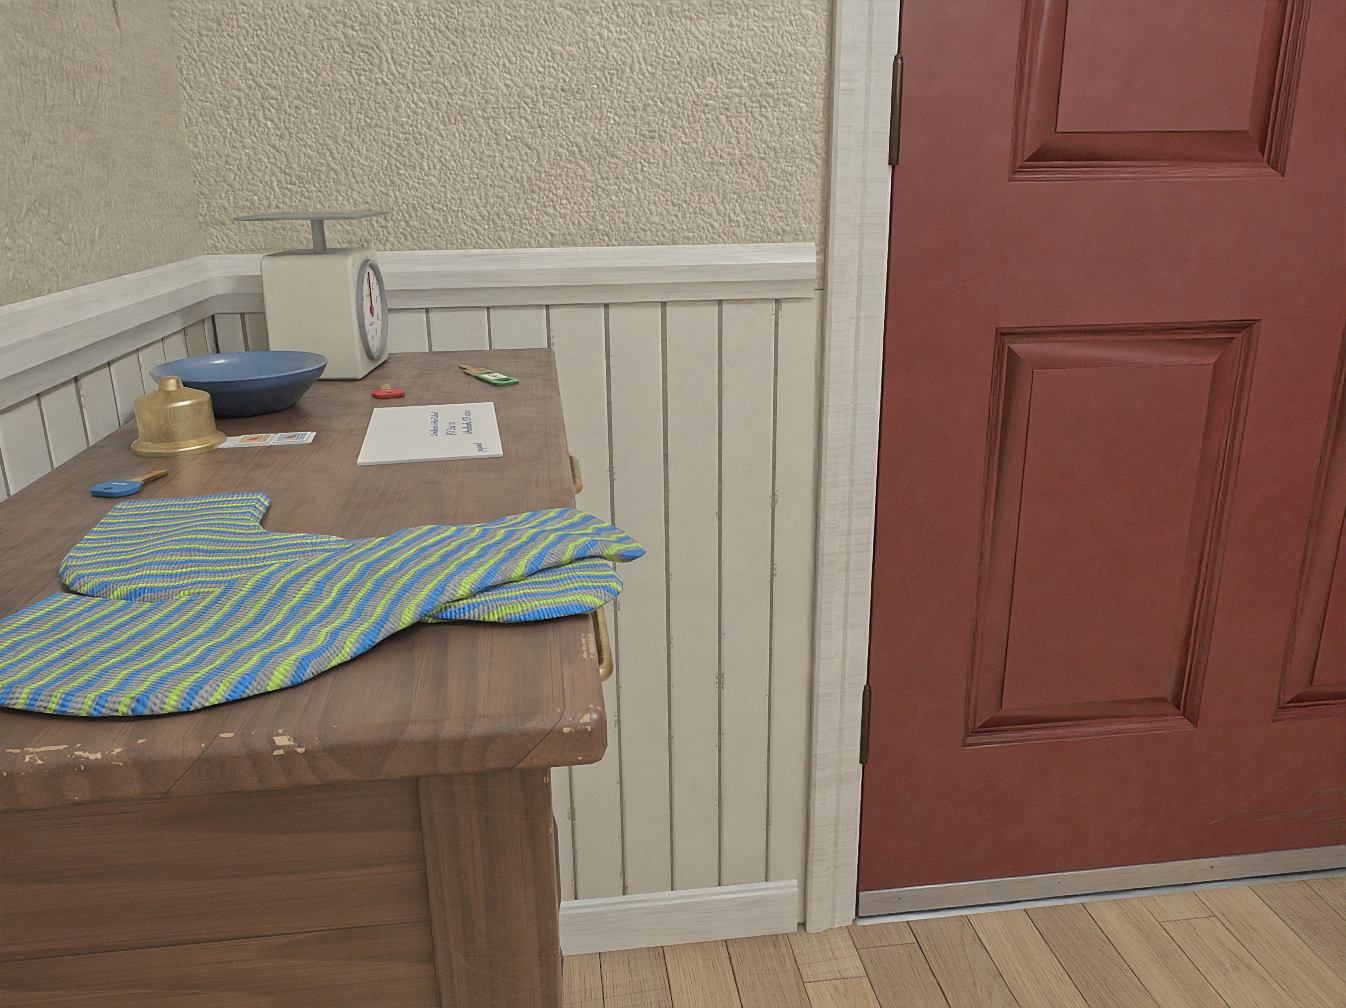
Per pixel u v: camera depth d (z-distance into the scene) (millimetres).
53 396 727
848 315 1163
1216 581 1348
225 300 1078
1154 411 1264
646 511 1217
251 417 805
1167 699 1398
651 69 1072
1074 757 1400
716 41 1072
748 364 1179
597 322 1143
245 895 403
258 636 402
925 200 1149
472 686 379
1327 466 1328
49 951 399
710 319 1159
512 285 1107
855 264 1149
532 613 428
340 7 1018
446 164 1074
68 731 352
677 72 1076
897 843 1404
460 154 1073
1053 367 1233
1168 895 1473
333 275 918
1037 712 1378
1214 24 1135
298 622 412
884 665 1319
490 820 390
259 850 398
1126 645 1359
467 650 408
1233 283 1226
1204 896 1470
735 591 1261
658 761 1318
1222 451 1302
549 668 392
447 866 393
